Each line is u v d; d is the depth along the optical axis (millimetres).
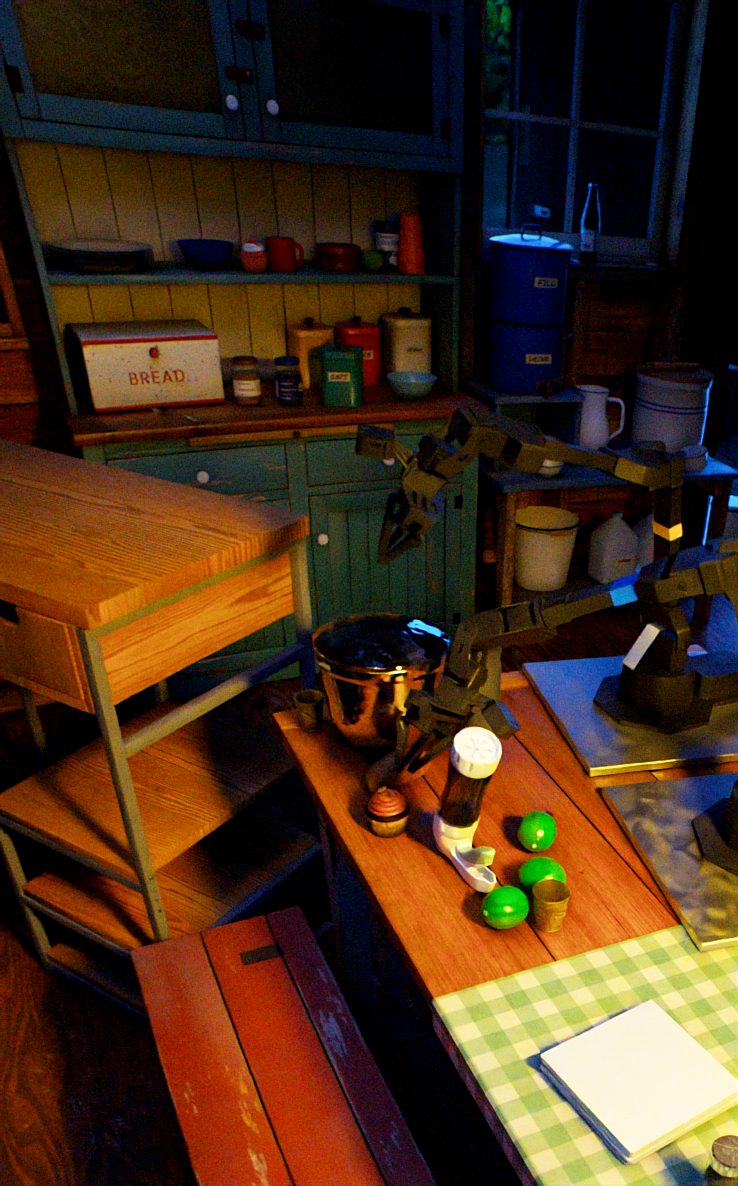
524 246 2729
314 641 1433
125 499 1669
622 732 1637
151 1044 2037
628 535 3531
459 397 2867
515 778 1534
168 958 1597
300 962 1622
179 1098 1397
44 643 1422
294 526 1645
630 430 3742
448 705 1320
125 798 1575
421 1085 2039
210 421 2489
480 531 3739
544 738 1629
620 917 1319
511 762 1567
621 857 1416
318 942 2299
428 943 1245
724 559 1136
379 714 1453
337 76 2235
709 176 3201
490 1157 1929
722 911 1324
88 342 2355
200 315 2659
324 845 1716
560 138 3541
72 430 2358
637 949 1275
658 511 1468
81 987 2130
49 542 1504
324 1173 1336
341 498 2807
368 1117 1412
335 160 2340
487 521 3724
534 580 3488
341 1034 1519
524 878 1302
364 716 1456
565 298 2902
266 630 2977
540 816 1373
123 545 1513
